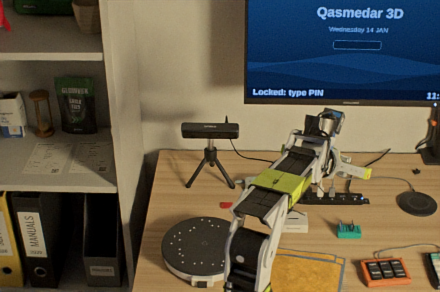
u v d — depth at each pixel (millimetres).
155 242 1600
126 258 1783
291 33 1596
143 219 1974
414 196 1733
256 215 972
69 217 2025
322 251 1573
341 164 1336
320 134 1243
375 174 1836
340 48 1613
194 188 1782
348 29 1586
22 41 1523
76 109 1831
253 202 1013
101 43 1509
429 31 1582
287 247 1585
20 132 1844
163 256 1514
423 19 1566
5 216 1734
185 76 1836
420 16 1562
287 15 1571
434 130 1907
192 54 1800
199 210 1703
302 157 1187
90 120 1846
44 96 1798
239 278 1021
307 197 1723
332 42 1605
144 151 1973
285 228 1621
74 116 1838
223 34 1766
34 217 1731
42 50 1480
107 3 1398
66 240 1984
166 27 1759
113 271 1842
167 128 1928
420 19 1566
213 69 1823
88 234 1868
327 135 1199
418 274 1505
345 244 1593
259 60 1637
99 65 1800
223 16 1739
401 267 1490
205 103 1880
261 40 1608
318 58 1629
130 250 1767
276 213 1001
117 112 1540
